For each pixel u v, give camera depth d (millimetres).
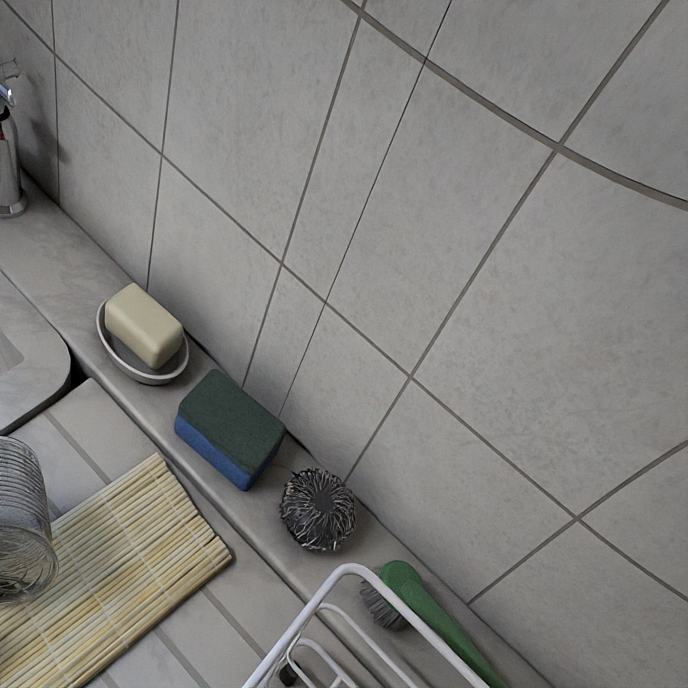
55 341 587
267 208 481
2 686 426
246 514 536
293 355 537
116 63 521
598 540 424
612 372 367
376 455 526
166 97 500
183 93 486
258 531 530
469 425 448
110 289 634
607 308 354
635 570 418
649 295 341
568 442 404
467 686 498
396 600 384
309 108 417
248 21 420
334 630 507
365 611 513
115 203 611
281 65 417
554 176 342
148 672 461
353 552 539
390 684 490
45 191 688
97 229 653
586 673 487
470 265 391
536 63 329
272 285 515
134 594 480
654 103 313
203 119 484
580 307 361
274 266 504
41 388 557
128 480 526
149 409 571
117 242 639
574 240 348
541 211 352
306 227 464
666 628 427
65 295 618
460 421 452
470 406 440
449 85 355
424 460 493
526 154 345
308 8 389
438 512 509
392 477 526
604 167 329
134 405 569
